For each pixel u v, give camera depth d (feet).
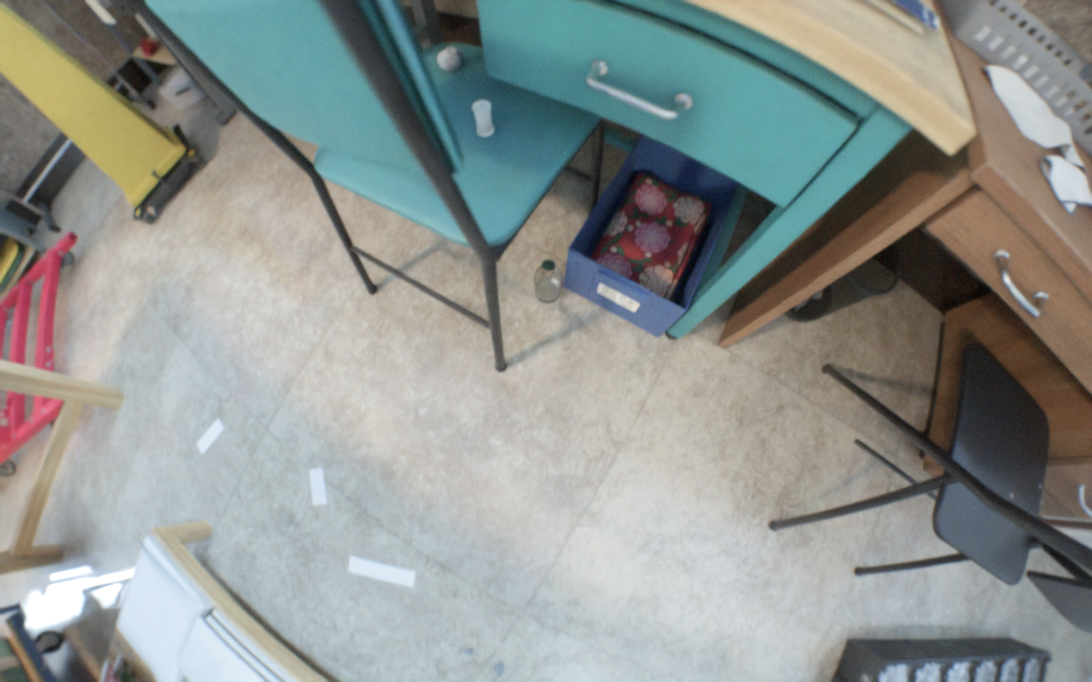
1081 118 0.842
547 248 3.282
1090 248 0.599
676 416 2.885
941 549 2.431
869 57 0.613
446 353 3.023
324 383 2.946
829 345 3.044
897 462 2.718
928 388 2.912
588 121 1.851
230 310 3.134
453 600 2.486
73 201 3.761
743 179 1.297
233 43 0.616
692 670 2.293
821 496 2.670
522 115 1.836
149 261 3.329
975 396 1.414
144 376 2.931
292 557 2.529
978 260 0.965
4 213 2.968
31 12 2.118
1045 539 0.654
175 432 2.782
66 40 2.763
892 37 0.650
